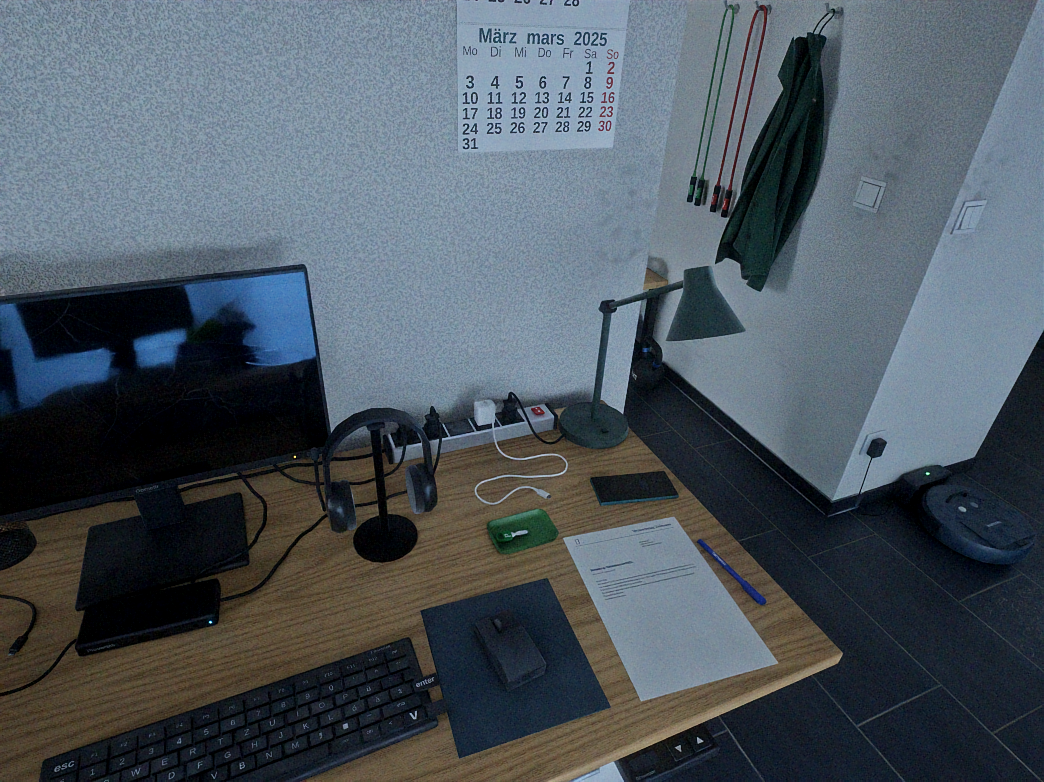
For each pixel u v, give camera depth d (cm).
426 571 96.6
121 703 76.7
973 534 201.0
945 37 156.2
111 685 78.6
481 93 100.9
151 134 86.9
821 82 187.6
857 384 197.7
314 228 101.8
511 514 108.3
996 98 148.1
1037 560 203.9
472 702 78.6
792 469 229.4
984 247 175.6
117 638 81.9
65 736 73.1
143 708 76.3
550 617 90.0
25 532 99.0
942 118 160.2
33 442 81.8
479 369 129.0
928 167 165.6
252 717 74.2
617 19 103.4
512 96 103.1
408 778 70.8
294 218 99.9
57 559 95.4
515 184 111.5
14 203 84.8
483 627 85.3
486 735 75.1
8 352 75.4
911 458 222.0
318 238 102.9
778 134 194.2
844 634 175.8
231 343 86.2
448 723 76.4
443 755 73.2
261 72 88.2
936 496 216.3
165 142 88.0
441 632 87.1
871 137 179.1
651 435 254.2
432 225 109.4
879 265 183.6
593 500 112.3
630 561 100.1
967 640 176.0
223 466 95.2
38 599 89.1
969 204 162.3
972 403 219.0
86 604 87.4
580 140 111.7
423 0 91.5
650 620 90.6
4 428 79.4
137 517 102.0
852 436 202.9
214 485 111.2
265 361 89.6
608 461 122.2
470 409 133.4
